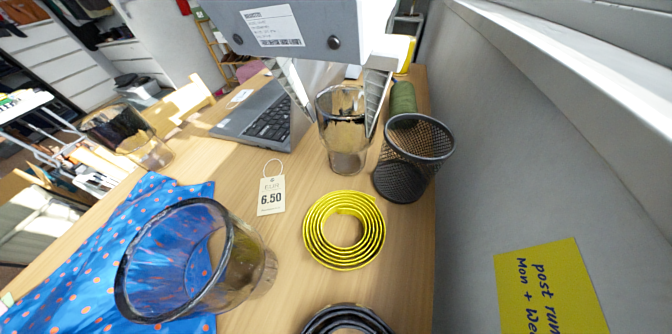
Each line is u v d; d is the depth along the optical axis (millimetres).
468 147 253
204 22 1753
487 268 156
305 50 78
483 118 224
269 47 84
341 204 218
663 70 94
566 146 106
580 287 80
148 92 2239
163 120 427
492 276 147
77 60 1927
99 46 2117
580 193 92
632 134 57
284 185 260
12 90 1455
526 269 115
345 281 181
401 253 196
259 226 223
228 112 405
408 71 503
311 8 58
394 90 347
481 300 151
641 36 118
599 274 74
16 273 820
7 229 663
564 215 99
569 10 191
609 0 150
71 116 2028
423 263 188
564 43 127
